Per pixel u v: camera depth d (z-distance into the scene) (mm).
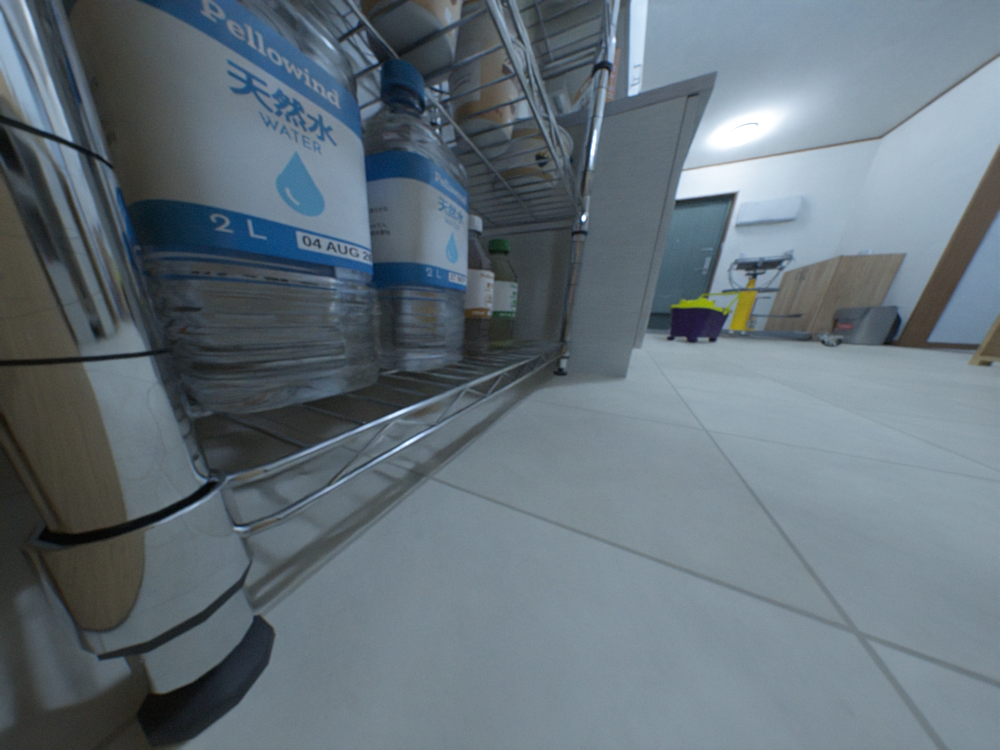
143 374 58
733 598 122
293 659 96
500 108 265
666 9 1443
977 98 1684
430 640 103
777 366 806
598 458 241
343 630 105
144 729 75
